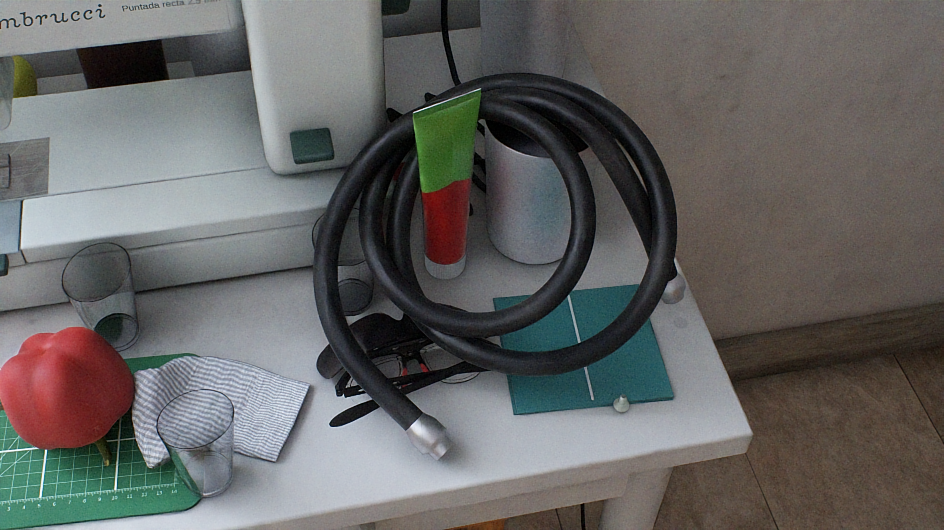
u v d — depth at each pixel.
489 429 0.824
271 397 0.831
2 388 0.760
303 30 0.772
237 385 0.832
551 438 0.821
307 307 0.892
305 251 0.896
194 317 0.883
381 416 0.829
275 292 0.901
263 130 0.842
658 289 0.822
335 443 0.813
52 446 0.771
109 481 0.785
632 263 0.931
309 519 0.780
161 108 0.927
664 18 1.197
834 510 1.628
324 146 0.827
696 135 1.345
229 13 0.767
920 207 1.553
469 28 1.126
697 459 0.838
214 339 0.870
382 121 0.855
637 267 0.929
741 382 1.768
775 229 1.519
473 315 0.805
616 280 0.919
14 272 0.843
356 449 0.810
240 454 0.805
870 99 1.364
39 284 0.859
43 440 0.767
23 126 0.909
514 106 0.812
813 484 1.654
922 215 1.569
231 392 0.827
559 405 0.836
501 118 0.814
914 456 1.690
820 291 1.657
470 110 0.805
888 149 1.443
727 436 0.826
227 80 0.951
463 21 1.142
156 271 0.876
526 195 0.856
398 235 0.846
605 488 0.912
